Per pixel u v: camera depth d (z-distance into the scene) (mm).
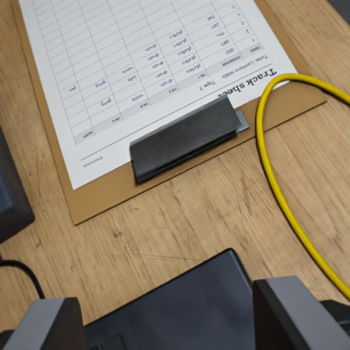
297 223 440
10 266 510
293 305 79
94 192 505
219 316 419
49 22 592
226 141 483
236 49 510
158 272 466
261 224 454
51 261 499
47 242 506
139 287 466
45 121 548
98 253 488
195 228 469
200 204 475
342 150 453
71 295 482
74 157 523
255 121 482
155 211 485
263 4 520
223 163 481
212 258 437
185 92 510
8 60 598
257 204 460
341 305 88
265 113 481
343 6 1373
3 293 503
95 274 482
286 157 466
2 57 602
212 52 516
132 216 490
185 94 510
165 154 477
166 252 470
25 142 552
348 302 412
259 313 91
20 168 543
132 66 538
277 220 451
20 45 600
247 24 516
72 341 85
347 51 481
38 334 76
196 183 482
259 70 496
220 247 457
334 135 460
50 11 598
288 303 80
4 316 495
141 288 466
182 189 484
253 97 489
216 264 434
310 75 481
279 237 446
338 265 424
